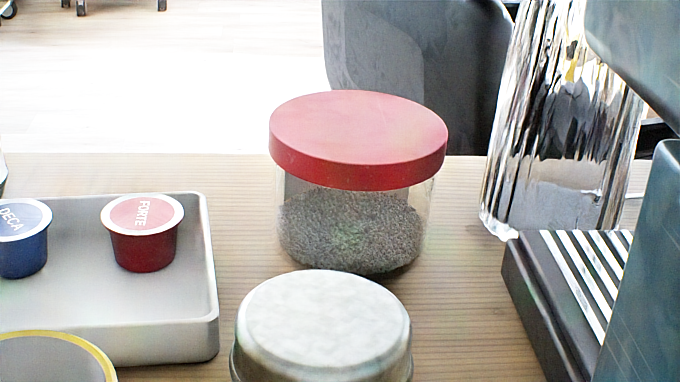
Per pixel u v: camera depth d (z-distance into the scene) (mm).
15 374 270
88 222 419
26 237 366
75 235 417
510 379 346
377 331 301
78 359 267
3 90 2870
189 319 332
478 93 1013
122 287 381
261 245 427
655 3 243
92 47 3300
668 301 236
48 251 402
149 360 336
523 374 349
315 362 284
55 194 460
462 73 1026
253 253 420
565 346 326
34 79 2973
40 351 269
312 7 3934
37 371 273
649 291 248
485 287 406
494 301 396
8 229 370
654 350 243
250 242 429
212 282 355
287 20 3729
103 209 392
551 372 333
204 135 2621
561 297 345
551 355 333
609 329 277
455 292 401
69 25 3545
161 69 3111
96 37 3412
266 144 2588
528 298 364
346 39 1282
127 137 2579
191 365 343
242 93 2941
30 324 351
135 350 332
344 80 1339
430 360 355
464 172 513
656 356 242
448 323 379
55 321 355
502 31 969
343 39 1293
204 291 381
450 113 1075
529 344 368
